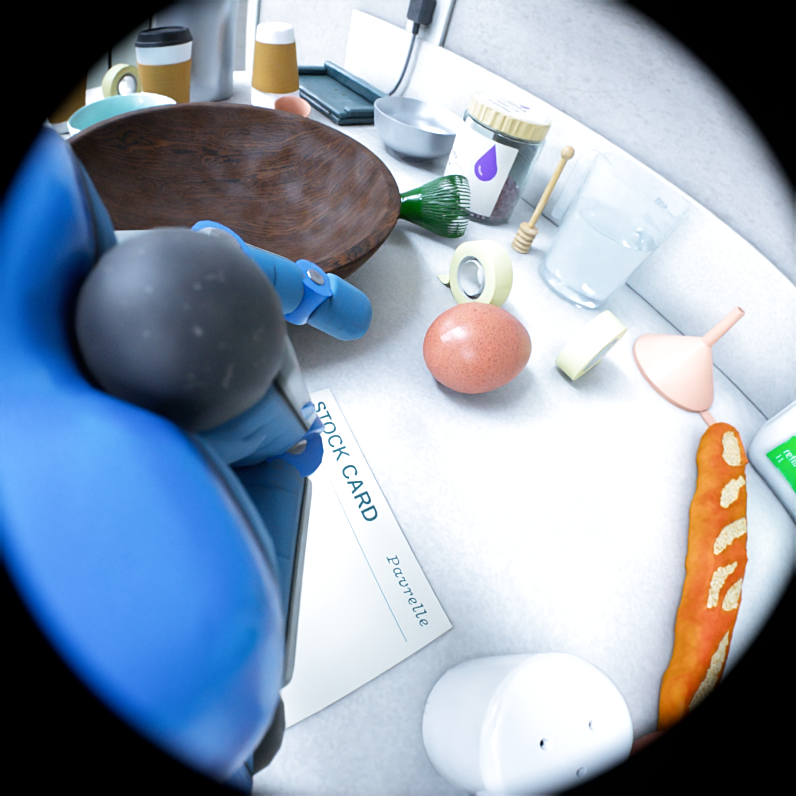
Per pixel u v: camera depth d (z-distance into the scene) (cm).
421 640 16.8
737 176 29.7
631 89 34.0
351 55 63.4
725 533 21.2
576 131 39.4
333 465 20.9
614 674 17.5
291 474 7.6
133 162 27.2
